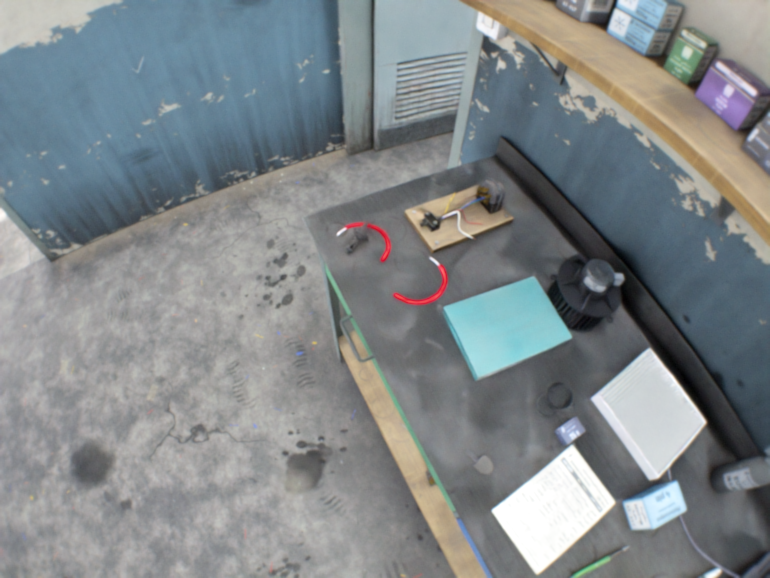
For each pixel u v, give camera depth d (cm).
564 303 80.1
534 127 95.9
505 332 80.3
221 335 182.9
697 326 69.9
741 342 59.9
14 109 134.6
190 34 153.2
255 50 174.4
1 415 157.3
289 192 232.0
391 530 138.1
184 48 157.2
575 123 82.6
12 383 167.0
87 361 175.0
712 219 58.5
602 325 83.2
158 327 185.2
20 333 182.9
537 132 95.7
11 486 139.0
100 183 189.7
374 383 150.7
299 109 214.4
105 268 205.4
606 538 59.6
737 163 37.2
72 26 123.2
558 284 79.2
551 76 82.5
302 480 148.5
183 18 145.7
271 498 144.6
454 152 136.9
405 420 88.2
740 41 40.2
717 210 56.8
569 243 95.8
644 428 69.3
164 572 126.8
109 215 208.3
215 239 214.1
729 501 59.6
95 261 208.4
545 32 53.2
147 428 158.5
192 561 130.0
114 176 191.2
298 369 173.9
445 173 109.2
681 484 63.1
